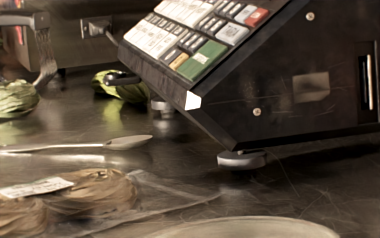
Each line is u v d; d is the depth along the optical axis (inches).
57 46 68.21
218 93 40.44
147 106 57.81
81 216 37.48
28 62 68.33
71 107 59.39
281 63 40.77
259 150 42.90
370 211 36.29
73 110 58.48
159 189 41.25
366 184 39.54
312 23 40.76
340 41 41.13
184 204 38.98
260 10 41.73
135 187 41.83
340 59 41.25
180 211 38.16
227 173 42.74
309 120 41.42
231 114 40.70
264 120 41.02
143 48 50.22
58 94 63.81
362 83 42.10
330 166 42.46
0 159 48.46
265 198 38.86
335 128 41.71
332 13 40.86
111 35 65.42
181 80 42.23
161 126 52.50
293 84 41.02
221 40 42.79
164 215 37.84
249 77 40.60
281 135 41.28
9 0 72.94
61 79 69.20
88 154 47.97
